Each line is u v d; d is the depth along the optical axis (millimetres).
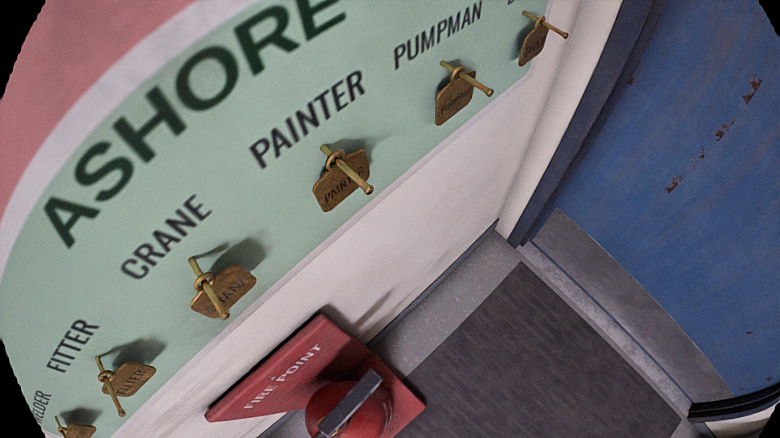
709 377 763
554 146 741
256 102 186
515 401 1001
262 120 198
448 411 1002
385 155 332
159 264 205
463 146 512
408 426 987
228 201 221
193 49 134
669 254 700
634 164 645
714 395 769
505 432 963
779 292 417
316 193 262
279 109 202
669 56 430
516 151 754
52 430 158
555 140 726
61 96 92
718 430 735
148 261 195
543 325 1093
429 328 1110
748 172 408
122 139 134
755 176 396
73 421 194
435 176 513
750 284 504
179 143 163
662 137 546
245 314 338
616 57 471
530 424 967
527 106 601
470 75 298
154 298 219
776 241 396
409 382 1043
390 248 585
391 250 595
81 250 145
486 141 569
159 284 215
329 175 259
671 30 394
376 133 296
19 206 94
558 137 713
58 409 168
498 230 1217
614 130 635
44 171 102
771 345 469
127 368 206
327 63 204
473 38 295
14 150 78
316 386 815
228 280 239
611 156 686
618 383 992
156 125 145
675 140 523
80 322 167
